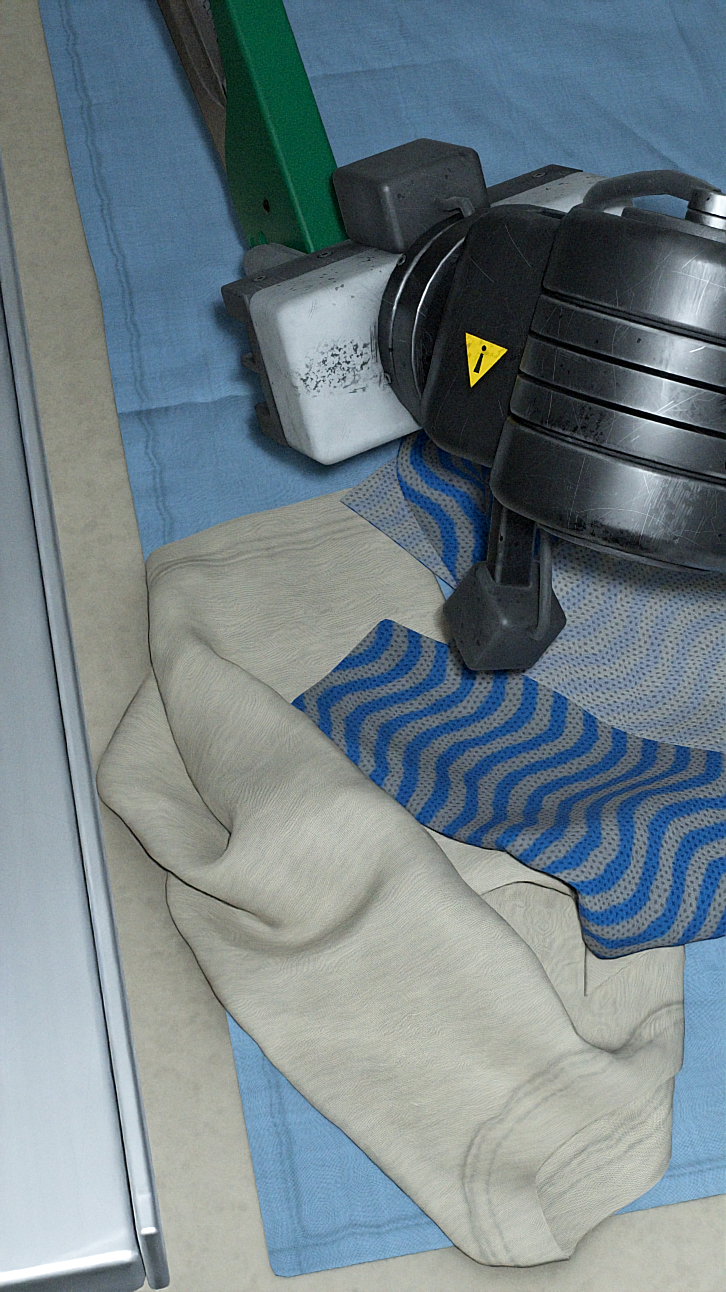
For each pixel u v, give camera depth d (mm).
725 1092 697
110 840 749
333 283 640
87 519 826
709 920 705
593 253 538
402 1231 672
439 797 729
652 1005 700
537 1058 682
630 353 532
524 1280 664
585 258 541
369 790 711
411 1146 674
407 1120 681
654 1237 671
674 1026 696
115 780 745
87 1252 305
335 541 816
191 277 893
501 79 958
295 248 749
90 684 785
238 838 703
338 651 783
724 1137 688
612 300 534
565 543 791
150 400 857
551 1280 664
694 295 527
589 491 539
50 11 984
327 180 744
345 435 648
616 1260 668
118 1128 316
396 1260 668
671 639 780
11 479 382
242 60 744
